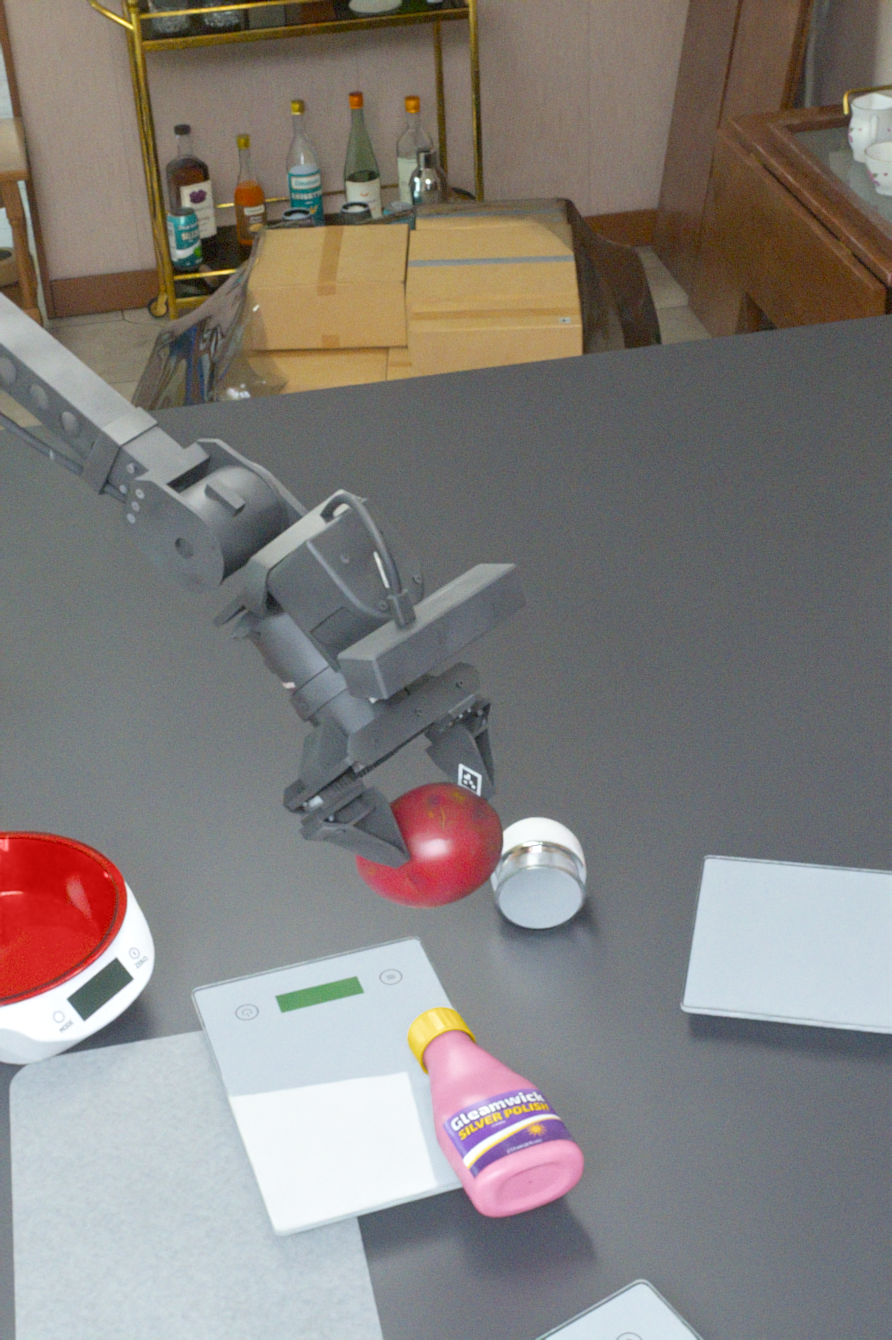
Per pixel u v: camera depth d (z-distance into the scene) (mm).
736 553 1898
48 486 2076
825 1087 1322
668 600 1834
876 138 3140
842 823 1551
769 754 1630
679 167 4644
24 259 4225
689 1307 1181
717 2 4382
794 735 1650
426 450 2104
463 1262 1216
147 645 1812
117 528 1995
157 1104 1334
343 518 1158
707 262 4440
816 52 4360
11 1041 1341
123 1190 1273
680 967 1424
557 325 3058
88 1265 1225
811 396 2165
